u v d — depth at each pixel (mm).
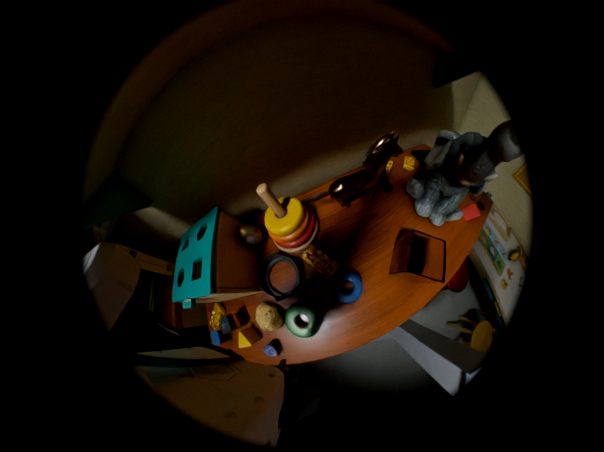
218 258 162
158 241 251
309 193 350
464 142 64
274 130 202
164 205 191
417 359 133
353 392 301
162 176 144
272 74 111
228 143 183
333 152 298
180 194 202
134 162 79
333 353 135
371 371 380
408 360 323
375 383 302
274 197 183
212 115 127
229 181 252
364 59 101
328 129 237
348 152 312
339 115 212
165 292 195
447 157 107
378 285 181
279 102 158
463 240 137
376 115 224
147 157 96
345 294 176
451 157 96
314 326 158
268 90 133
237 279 181
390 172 307
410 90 153
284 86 135
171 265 232
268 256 241
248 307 222
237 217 360
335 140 268
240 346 140
